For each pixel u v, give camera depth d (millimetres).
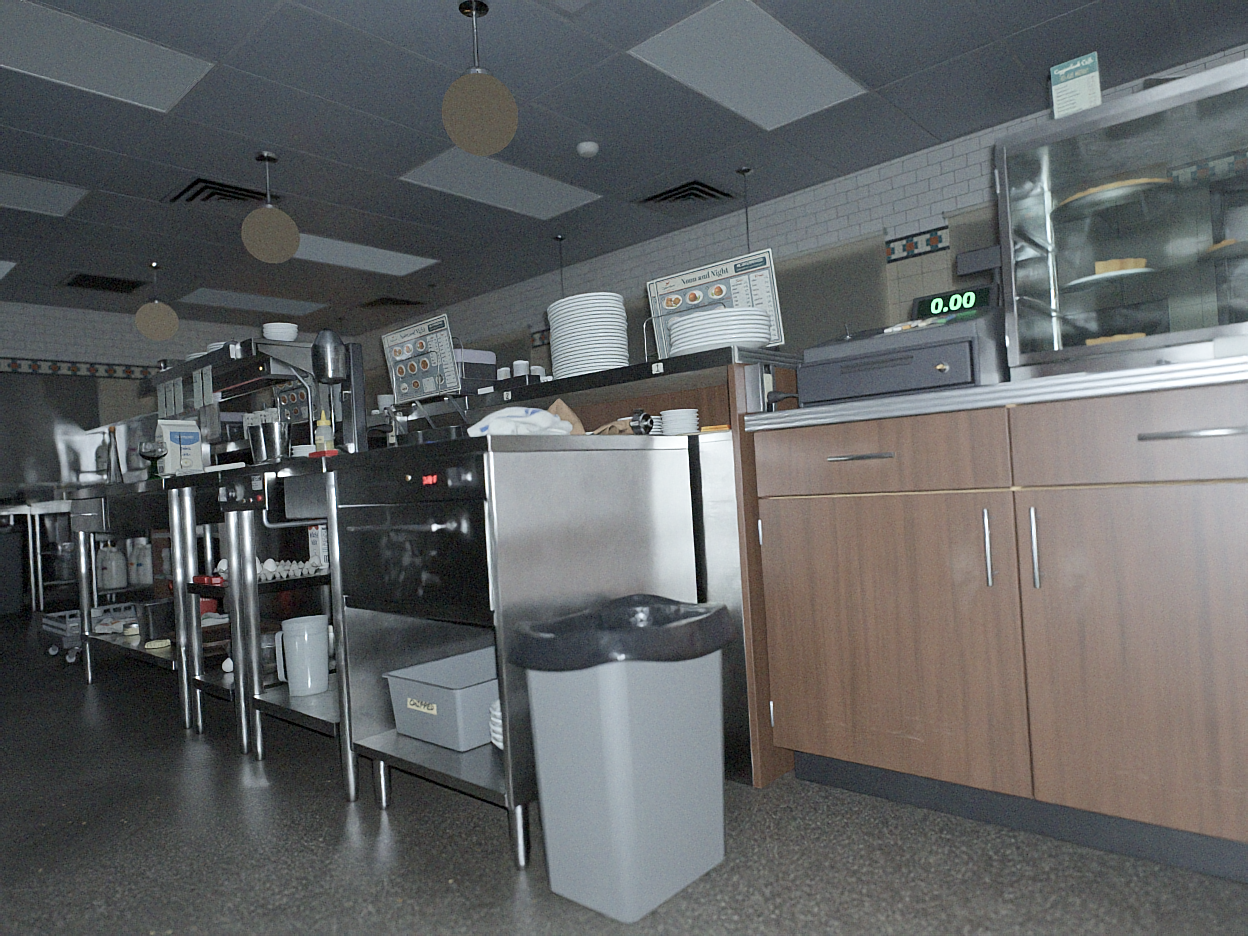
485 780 1609
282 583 2523
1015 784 1544
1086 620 1452
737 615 1943
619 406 2683
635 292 6483
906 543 1673
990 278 4621
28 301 7069
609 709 1347
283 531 3585
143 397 7786
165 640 3053
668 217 5844
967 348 1571
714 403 2420
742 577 1928
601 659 1321
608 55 3587
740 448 1922
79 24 3122
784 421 1830
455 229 5833
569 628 1596
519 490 1571
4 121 3844
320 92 3755
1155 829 1459
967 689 1599
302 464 2012
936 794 1729
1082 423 1445
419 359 2911
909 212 4948
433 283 7263
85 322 7451
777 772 1972
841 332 5258
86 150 4206
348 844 1747
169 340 7989
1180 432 1312
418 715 1888
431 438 2564
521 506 1573
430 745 1854
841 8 3329
